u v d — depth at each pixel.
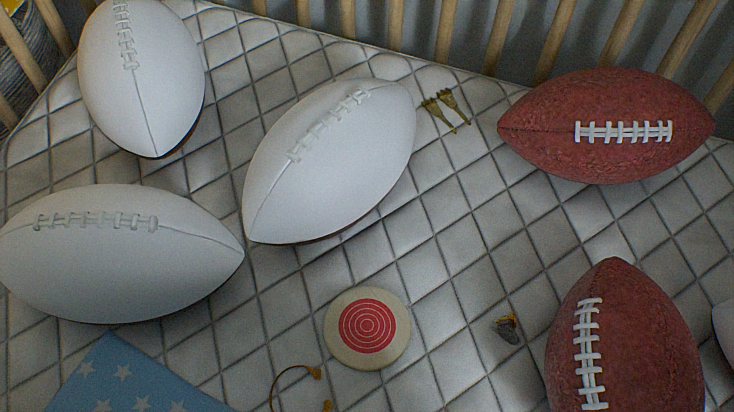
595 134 0.738
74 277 0.642
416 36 1.045
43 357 0.738
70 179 0.857
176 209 0.680
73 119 0.907
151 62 0.766
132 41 0.768
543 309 0.768
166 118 0.770
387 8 1.017
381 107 0.736
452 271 0.792
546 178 0.859
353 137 0.710
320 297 0.775
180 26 0.832
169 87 0.772
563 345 0.633
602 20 0.899
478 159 0.874
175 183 0.854
